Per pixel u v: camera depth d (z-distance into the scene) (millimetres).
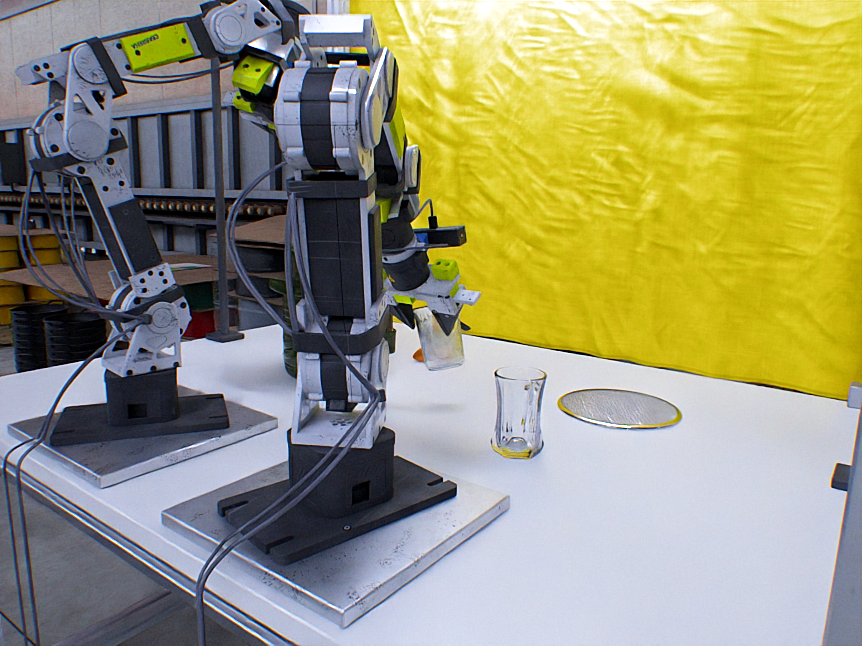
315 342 587
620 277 1287
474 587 542
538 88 1329
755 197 1122
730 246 1147
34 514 2147
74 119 718
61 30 6002
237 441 842
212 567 524
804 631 491
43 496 794
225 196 4844
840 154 1032
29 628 1589
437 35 1459
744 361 1168
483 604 519
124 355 866
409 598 525
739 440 885
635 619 504
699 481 754
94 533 720
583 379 1166
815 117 1052
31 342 3055
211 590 567
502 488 727
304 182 556
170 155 5298
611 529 641
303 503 624
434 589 538
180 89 5040
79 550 1942
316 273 597
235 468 763
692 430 920
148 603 1363
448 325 919
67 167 726
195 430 831
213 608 588
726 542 620
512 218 1419
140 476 735
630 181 1250
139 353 879
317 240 584
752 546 613
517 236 1416
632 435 896
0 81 6916
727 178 1136
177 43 788
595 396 1060
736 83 1107
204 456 794
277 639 548
